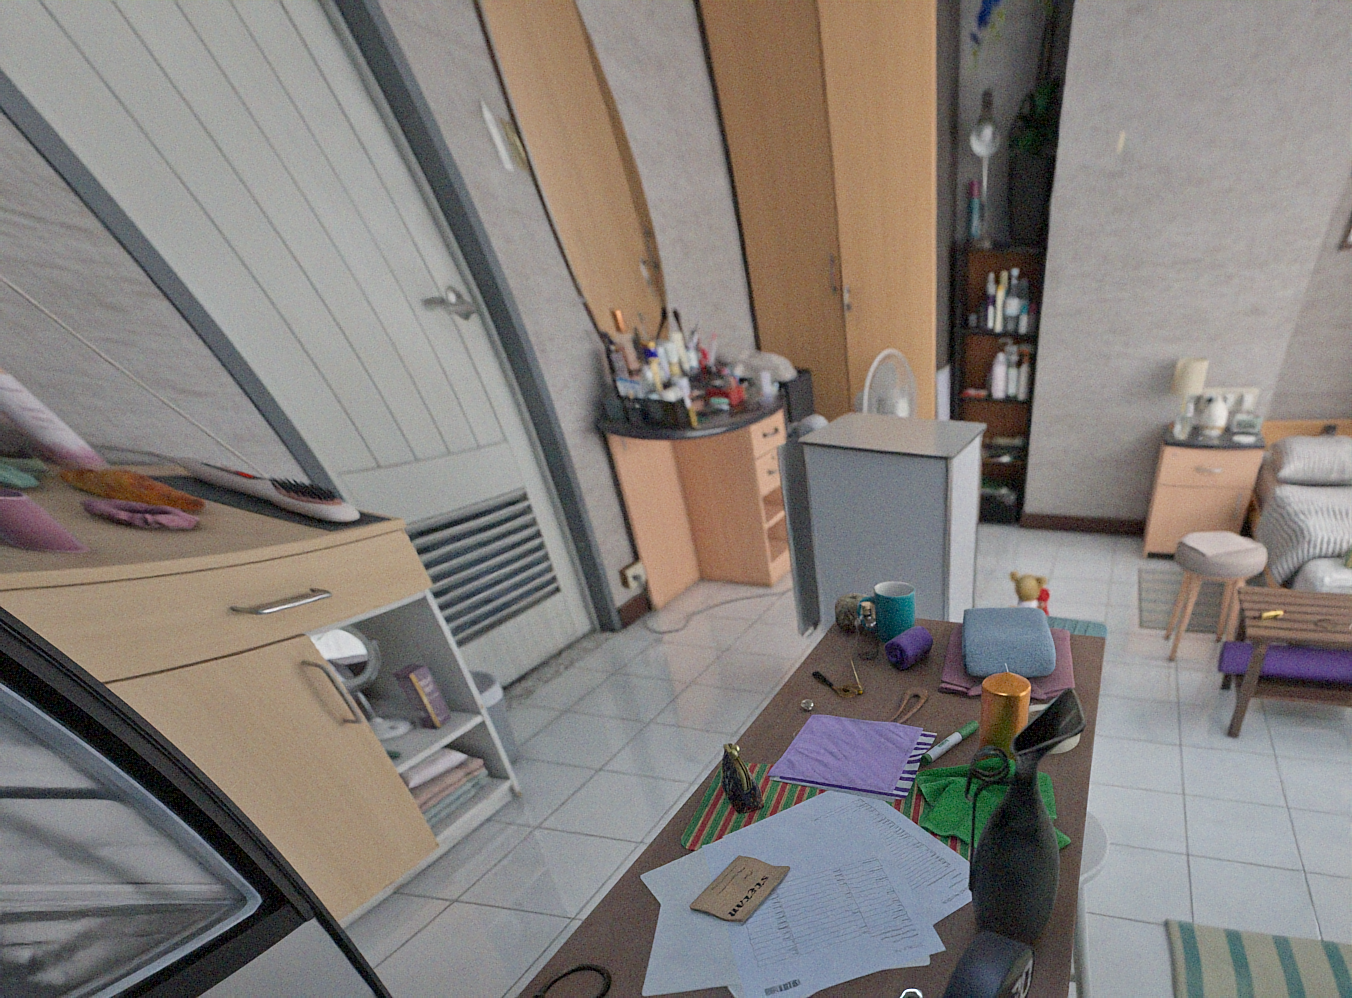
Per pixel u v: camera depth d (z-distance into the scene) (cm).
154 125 203.8
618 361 290.1
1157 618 344.4
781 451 224.4
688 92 346.8
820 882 92.0
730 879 91.4
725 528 350.8
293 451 202.8
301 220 220.8
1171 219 362.0
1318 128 345.5
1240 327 376.9
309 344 218.1
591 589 307.7
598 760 243.4
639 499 315.3
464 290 254.5
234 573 156.4
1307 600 262.2
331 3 233.1
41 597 141.0
